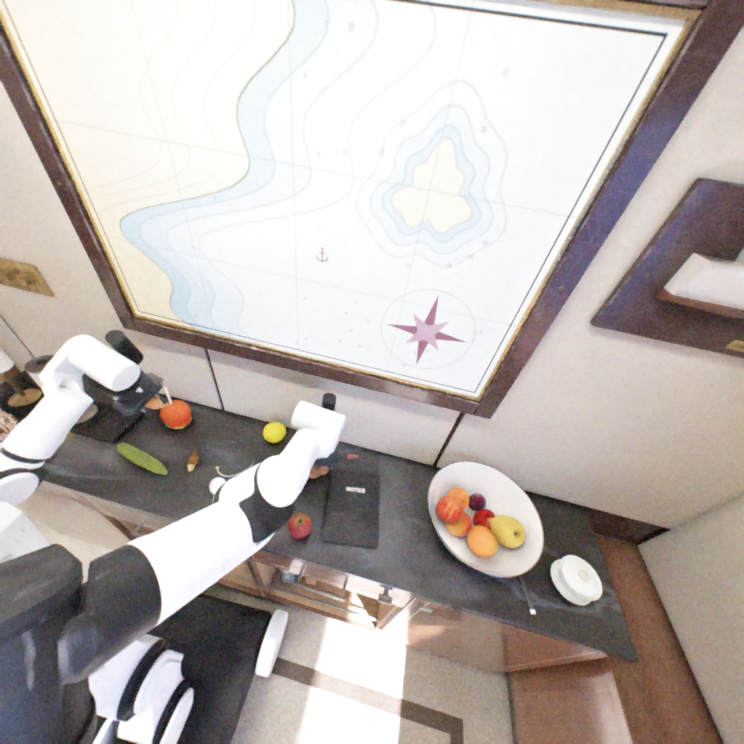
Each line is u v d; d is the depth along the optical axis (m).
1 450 0.540
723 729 0.704
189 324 0.795
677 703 0.746
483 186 0.463
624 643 0.704
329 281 0.624
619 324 0.553
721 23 0.316
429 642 1.097
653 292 0.507
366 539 0.793
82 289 0.826
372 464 0.977
